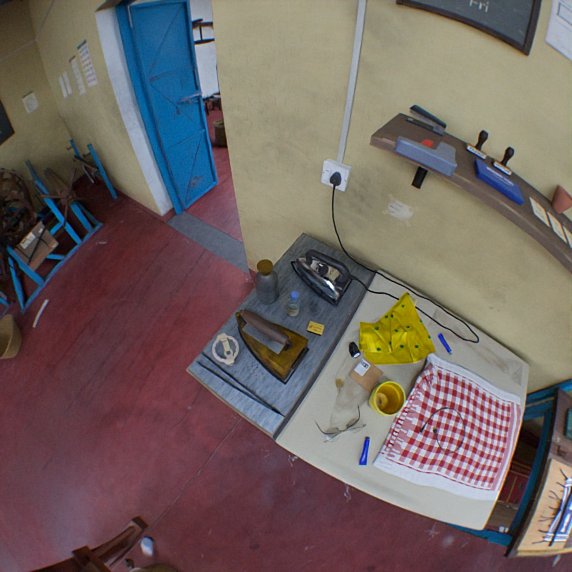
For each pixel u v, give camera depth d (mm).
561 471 335
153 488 1008
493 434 560
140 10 669
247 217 1306
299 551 837
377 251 936
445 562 625
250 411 671
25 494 635
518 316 649
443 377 701
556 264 428
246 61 586
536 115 248
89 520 745
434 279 842
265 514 984
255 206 1192
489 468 490
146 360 1474
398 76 417
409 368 729
